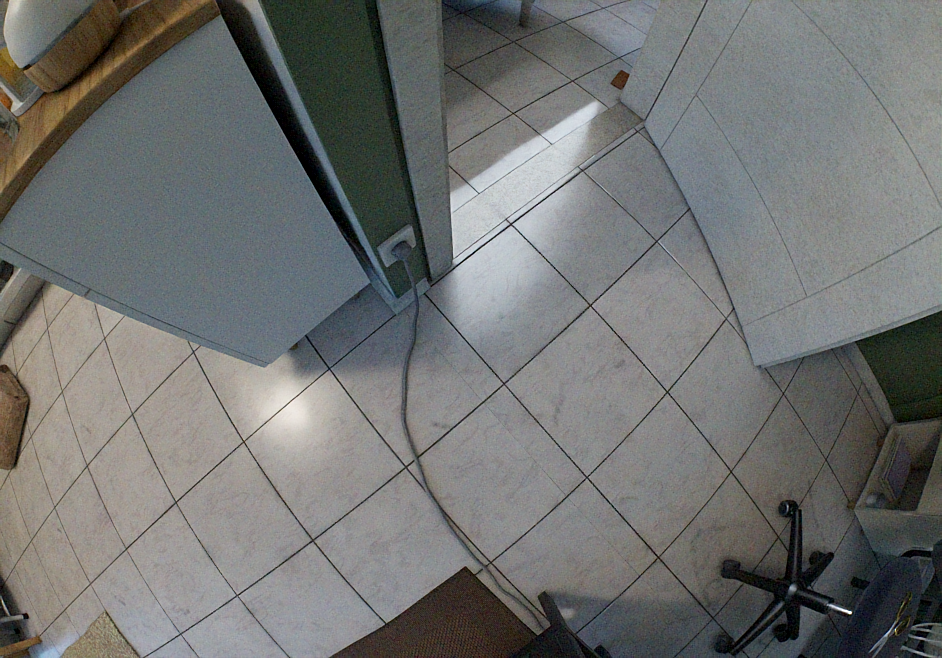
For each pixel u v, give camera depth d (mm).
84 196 265
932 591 568
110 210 304
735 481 893
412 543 868
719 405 953
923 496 509
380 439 938
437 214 763
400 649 780
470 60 1298
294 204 537
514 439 938
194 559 830
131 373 973
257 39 314
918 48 222
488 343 1003
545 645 623
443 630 797
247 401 959
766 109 672
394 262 807
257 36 306
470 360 991
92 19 168
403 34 350
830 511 841
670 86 985
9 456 809
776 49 558
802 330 759
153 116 271
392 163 538
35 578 723
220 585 814
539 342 1004
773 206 765
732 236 954
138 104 249
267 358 841
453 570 849
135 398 952
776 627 741
